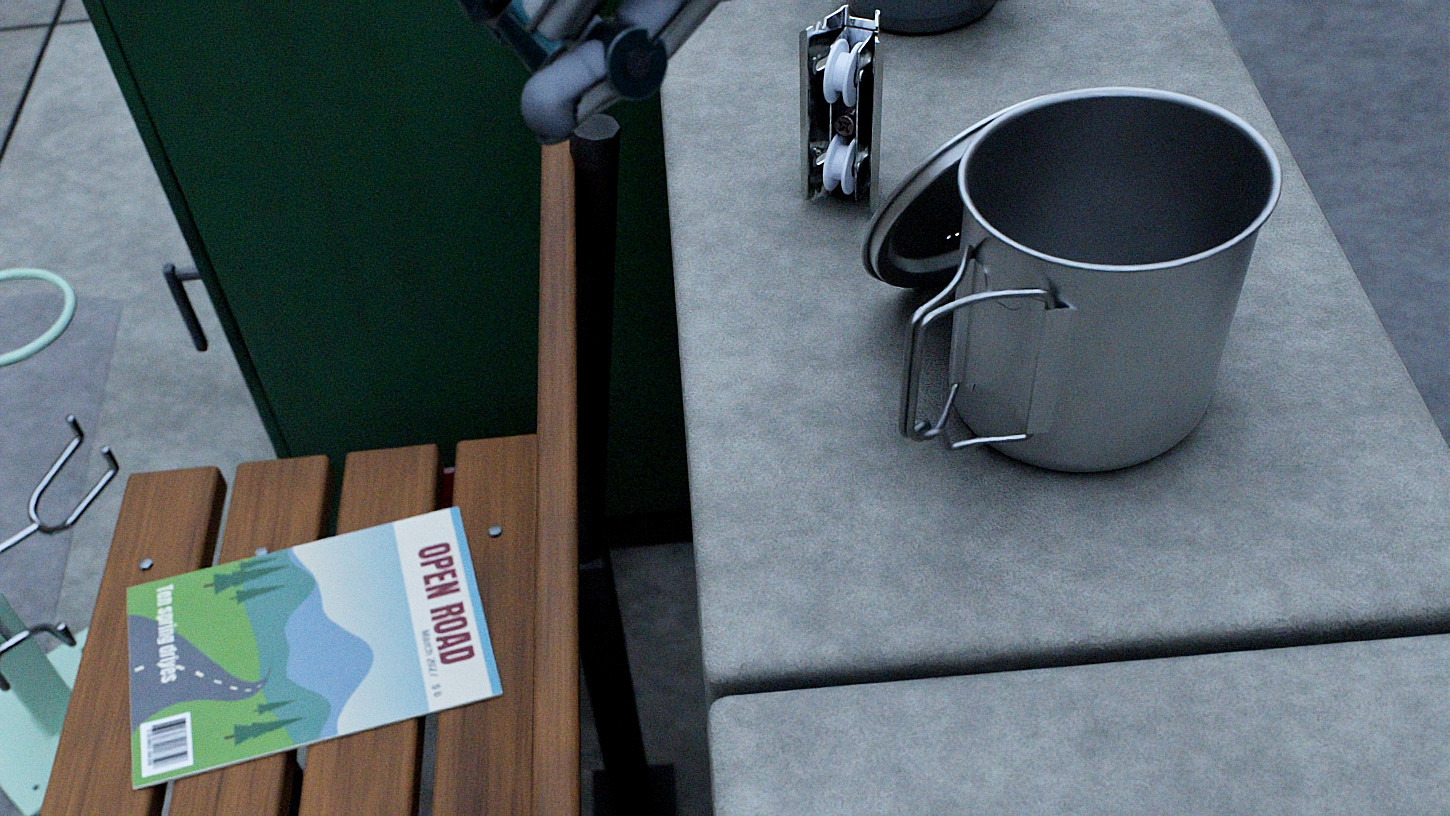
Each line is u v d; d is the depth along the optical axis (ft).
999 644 1.551
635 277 4.726
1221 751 1.434
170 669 3.705
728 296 1.946
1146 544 1.606
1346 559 1.563
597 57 1.157
